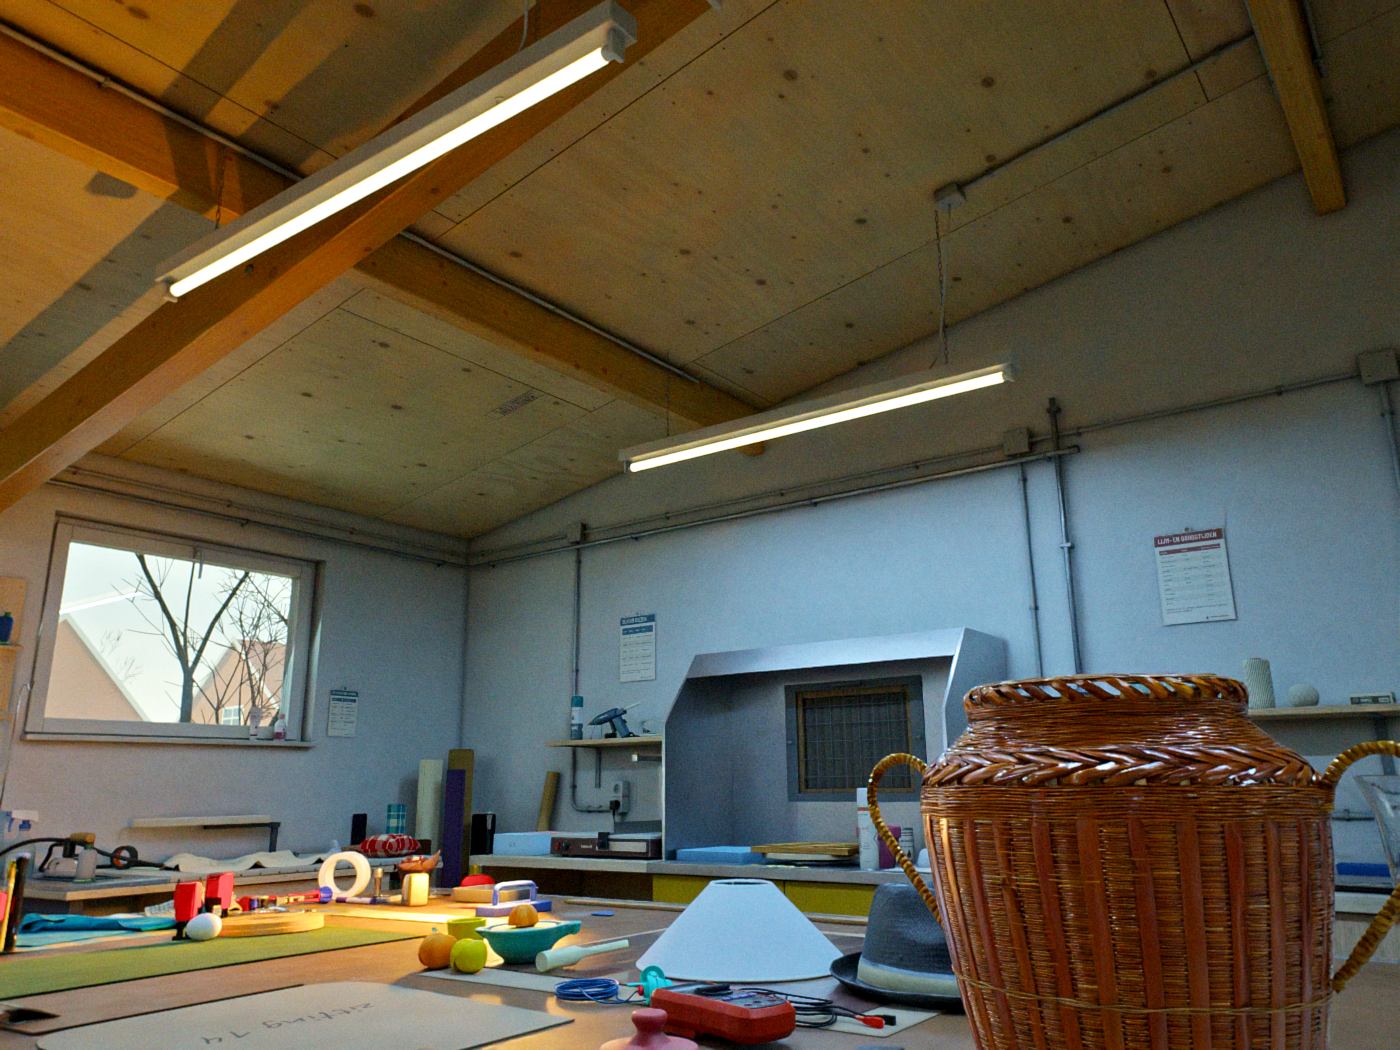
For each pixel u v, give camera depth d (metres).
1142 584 3.480
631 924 1.953
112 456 4.159
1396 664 3.028
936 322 4.050
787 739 4.040
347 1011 1.193
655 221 3.211
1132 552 3.519
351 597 4.944
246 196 2.675
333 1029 1.104
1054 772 0.554
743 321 3.841
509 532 5.412
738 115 2.829
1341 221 3.341
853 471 4.234
